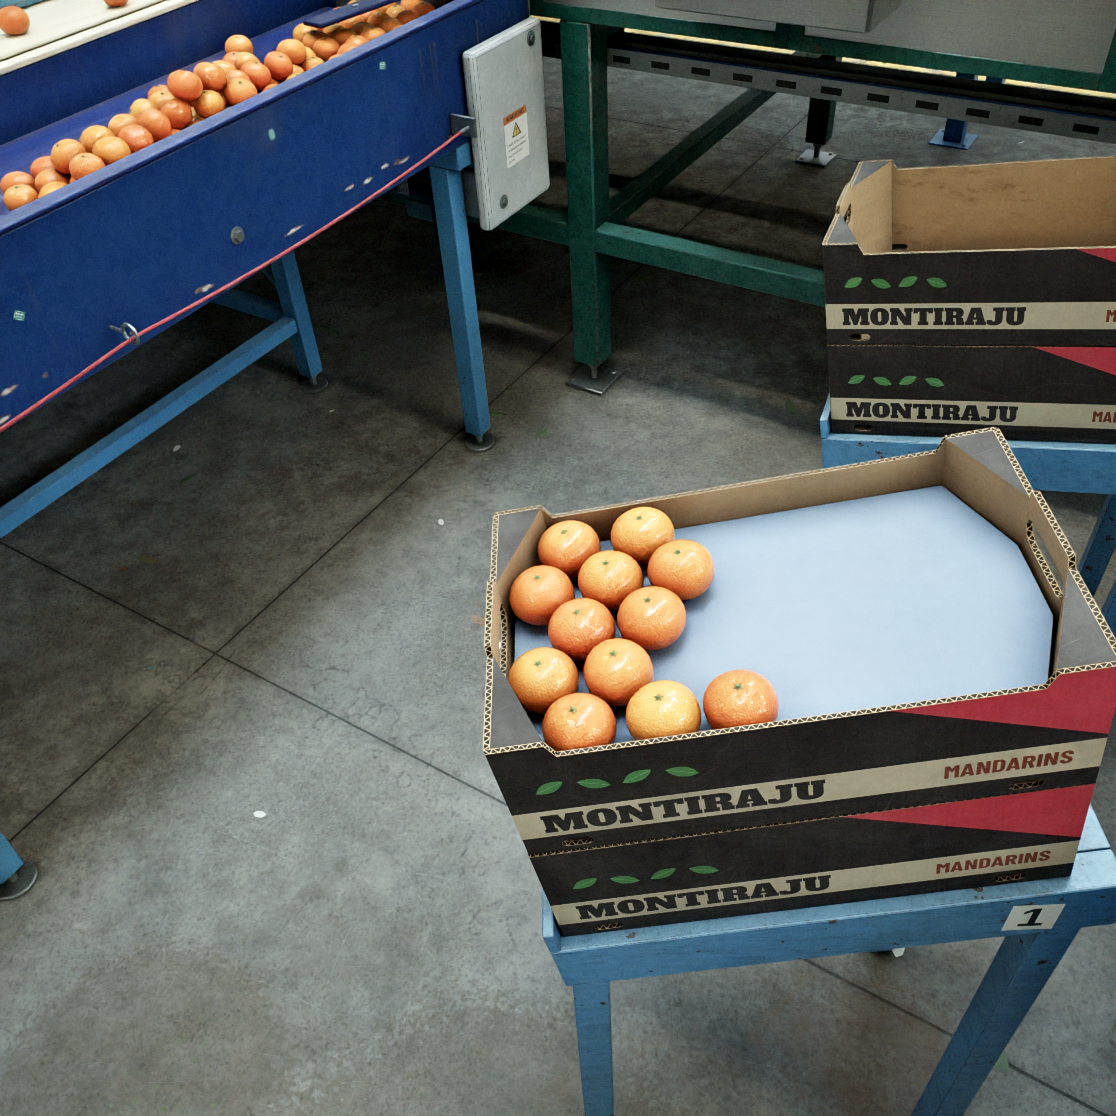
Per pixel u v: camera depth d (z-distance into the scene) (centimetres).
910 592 93.5
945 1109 137.3
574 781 86.1
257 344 271.9
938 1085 136.6
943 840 93.4
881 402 157.9
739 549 102.0
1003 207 160.9
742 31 207.7
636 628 91.9
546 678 89.0
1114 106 198.4
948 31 188.3
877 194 163.3
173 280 164.8
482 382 261.3
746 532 103.5
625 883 97.5
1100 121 191.3
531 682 89.1
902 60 195.1
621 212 269.2
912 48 193.3
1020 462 154.1
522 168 232.3
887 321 149.0
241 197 171.0
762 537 102.5
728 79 224.0
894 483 102.6
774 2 183.8
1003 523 96.3
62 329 150.8
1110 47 176.3
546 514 104.7
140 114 172.1
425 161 208.1
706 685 90.8
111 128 173.2
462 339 250.3
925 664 87.5
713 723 84.2
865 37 196.5
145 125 171.8
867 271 145.2
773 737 82.3
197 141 160.0
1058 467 152.3
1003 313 141.8
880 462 100.8
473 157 219.9
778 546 101.2
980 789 87.9
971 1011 123.1
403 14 220.7
